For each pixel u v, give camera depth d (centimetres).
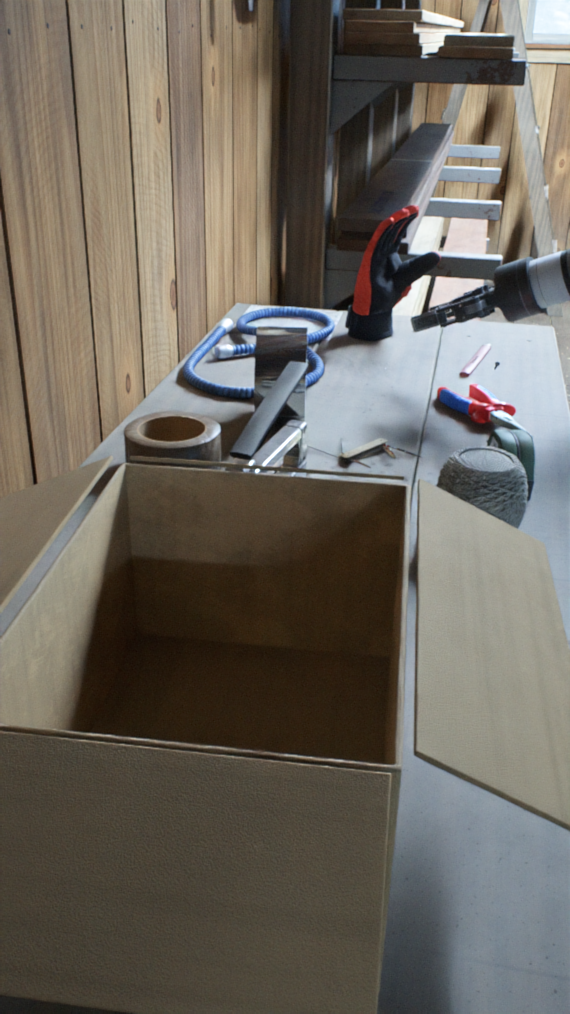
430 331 157.8
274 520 70.4
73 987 36.2
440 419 122.1
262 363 112.8
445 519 63.3
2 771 41.7
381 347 149.3
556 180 513.8
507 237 532.7
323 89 194.2
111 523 67.5
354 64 193.1
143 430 106.8
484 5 433.7
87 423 114.0
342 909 37.6
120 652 72.6
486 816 60.5
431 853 57.7
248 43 168.1
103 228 112.1
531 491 99.9
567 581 86.6
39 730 43.5
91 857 39.2
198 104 143.3
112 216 114.5
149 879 38.6
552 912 54.0
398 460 110.2
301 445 101.7
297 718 68.1
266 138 190.0
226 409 123.8
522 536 67.2
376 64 192.2
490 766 43.2
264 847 39.2
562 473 107.9
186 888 38.3
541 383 135.5
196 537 72.0
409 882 55.7
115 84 110.9
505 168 516.2
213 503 70.4
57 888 38.5
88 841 39.6
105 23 106.1
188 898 38.1
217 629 75.9
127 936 37.3
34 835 39.9
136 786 41.0
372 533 69.8
